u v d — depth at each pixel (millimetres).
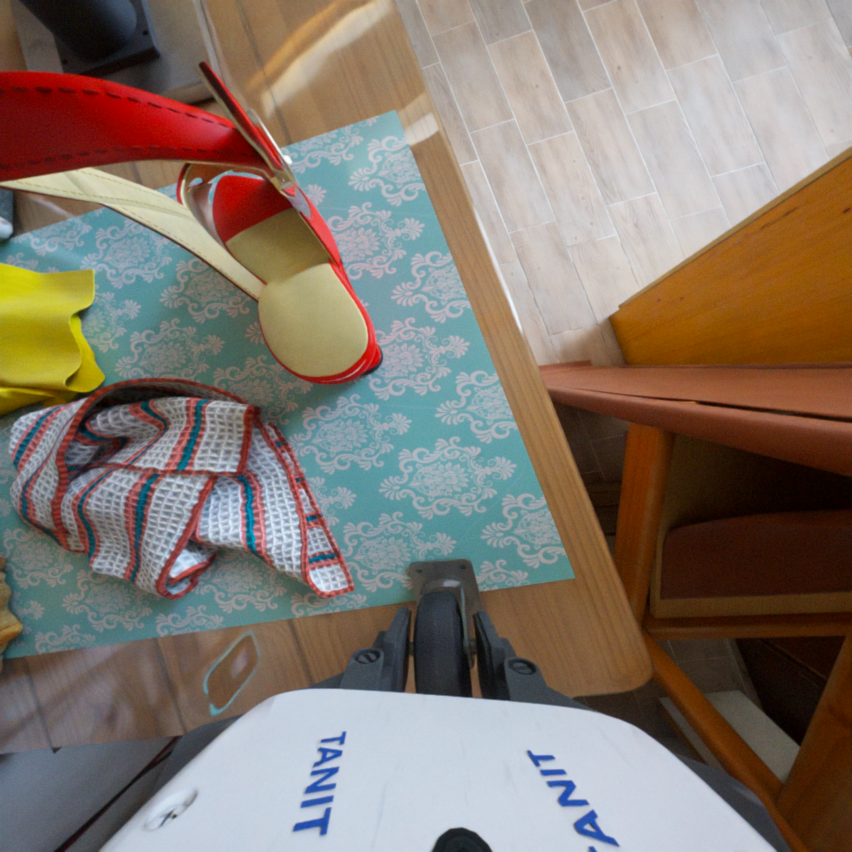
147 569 138
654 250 845
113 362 172
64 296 173
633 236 851
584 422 868
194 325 166
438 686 82
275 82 161
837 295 396
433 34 915
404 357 153
